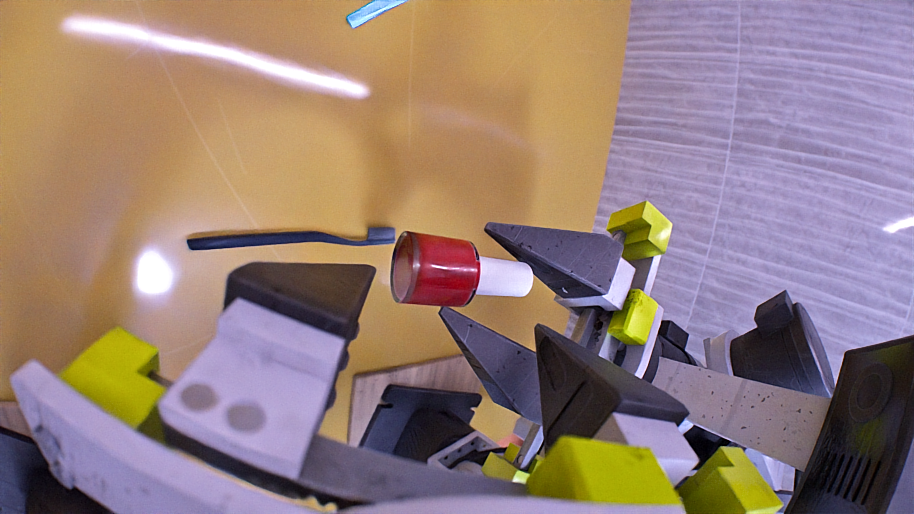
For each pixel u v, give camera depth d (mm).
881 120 283
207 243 233
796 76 377
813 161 370
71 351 173
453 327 142
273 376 55
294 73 256
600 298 161
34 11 106
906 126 253
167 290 226
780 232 409
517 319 547
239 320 57
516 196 473
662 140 549
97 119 165
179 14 182
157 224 213
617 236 193
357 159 314
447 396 454
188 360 245
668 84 537
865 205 312
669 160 540
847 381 76
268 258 280
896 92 258
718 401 122
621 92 602
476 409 539
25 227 139
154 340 223
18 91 116
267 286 64
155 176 204
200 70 207
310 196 293
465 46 358
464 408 486
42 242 151
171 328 232
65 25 127
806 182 379
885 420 51
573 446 54
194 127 216
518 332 558
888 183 283
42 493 119
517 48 409
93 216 177
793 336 129
